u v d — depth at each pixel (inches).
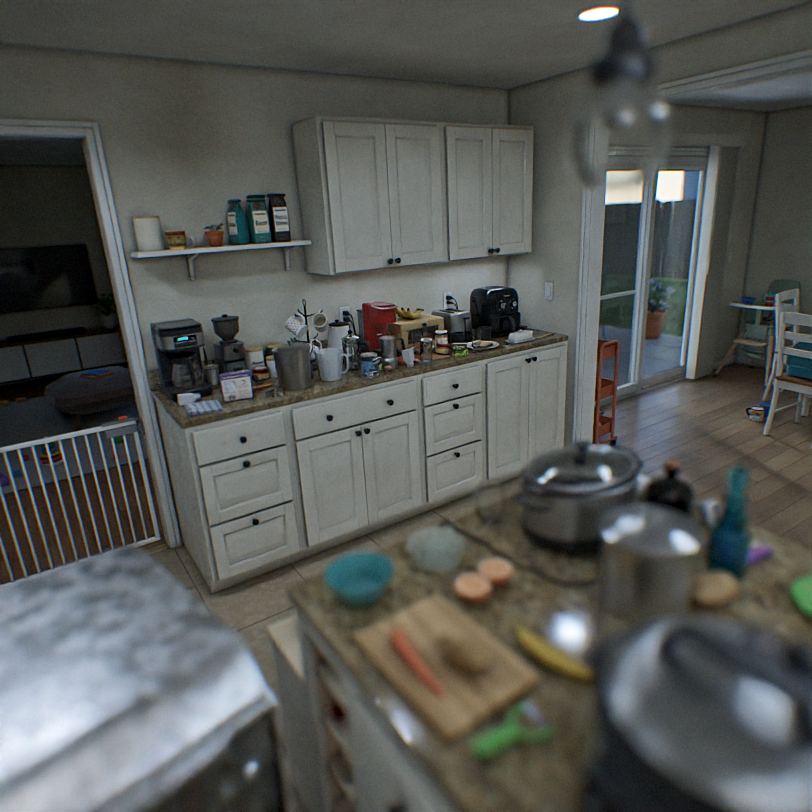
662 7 92.25
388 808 37.23
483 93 145.45
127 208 107.85
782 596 47.46
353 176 117.41
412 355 123.59
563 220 143.74
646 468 153.52
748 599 47.31
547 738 35.92
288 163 122.45
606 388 160.67
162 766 36.22
